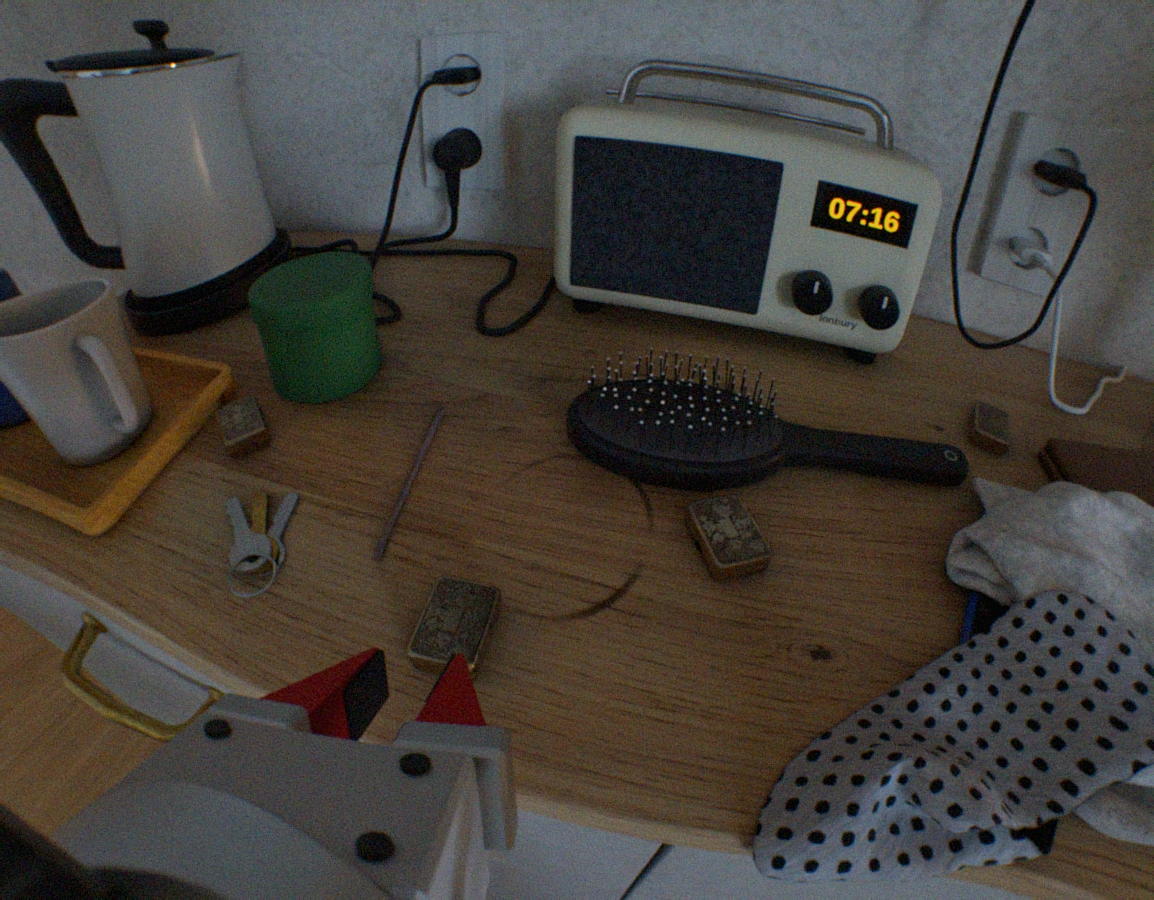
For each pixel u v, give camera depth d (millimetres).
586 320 439
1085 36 316
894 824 167
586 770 194
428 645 218
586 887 354
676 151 341
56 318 285
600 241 392
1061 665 193
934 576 264
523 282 485
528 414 350
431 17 427
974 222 424
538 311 447
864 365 411
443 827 81
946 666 214
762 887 254
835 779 175
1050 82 336
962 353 440
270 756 94
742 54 398
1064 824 166
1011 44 287
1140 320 418
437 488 301
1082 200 367
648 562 270
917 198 316
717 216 361
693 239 375
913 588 258
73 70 312
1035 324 367
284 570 254
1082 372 439
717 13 381
